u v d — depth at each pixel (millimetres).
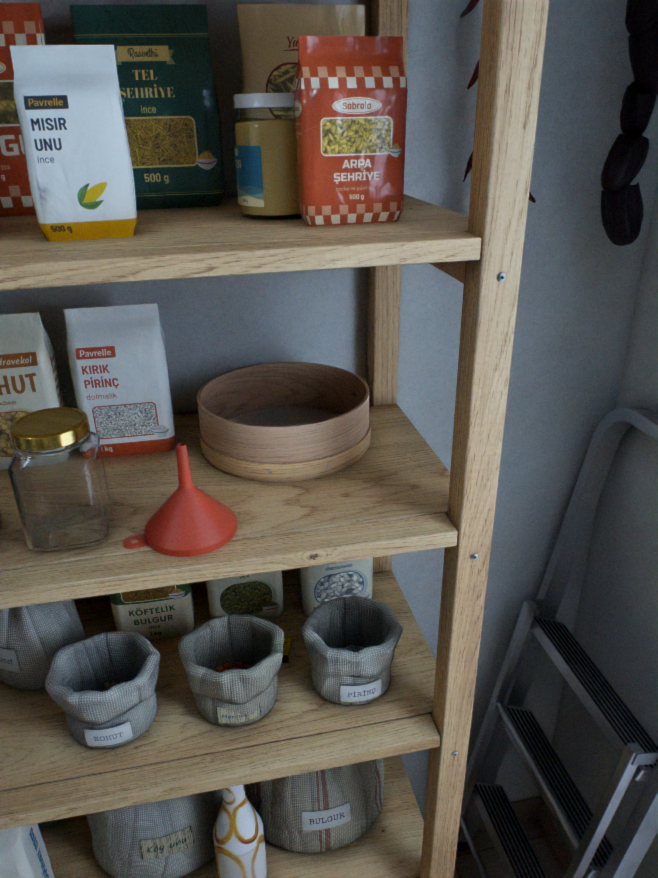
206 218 730
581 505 1213
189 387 1015
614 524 1233
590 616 1347
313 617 928
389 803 1185
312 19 776
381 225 663
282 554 697
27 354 815
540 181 988
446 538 731
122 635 906
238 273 563
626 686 1248
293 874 1076
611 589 1264
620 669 1261
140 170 780
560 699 1507
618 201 923
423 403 1109
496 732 1442
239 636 942
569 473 1235
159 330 850
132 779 822
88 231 617
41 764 843
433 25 870
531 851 1379
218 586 1026
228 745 865
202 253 551
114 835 1015
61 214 603
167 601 1008
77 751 860
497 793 1493
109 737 843
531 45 531
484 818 1427
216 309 973
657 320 1059
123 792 806
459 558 745
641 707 1208
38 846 989
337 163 638
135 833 1005
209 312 973
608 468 1189
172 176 789
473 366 646
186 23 754
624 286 1091
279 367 1005
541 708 1508
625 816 1294
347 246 572
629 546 1195
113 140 588
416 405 1108
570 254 1048
